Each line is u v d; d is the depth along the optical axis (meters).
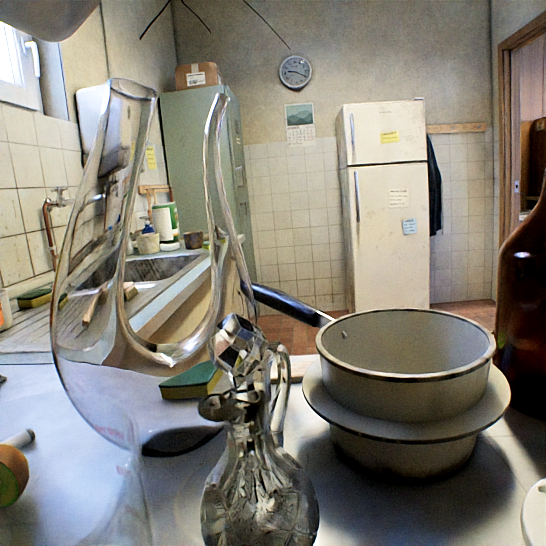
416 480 0.294
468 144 3.011
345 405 0.307
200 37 2.983
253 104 3.081
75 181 1.543
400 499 0.282
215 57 3.013
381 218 2.597
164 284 1.104
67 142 1.491
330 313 3.379
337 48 2.924
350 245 2.768
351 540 0.251
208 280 1.417
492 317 2.867
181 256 1.633
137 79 2.224
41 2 0.340
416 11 2.805
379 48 2.897
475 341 0.341
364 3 2.824
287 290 3.425
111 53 1.892
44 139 1.342
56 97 1.496
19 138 1.209
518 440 0.327
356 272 2.697
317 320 0.425
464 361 0.359
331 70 2.969
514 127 2.755
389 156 2.497
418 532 0.251
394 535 0.251
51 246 1.326
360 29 2.874
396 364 0.417
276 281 3.415
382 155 2.500
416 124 2.434
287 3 2.870
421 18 2.814
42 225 1.318
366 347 0.414
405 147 2.475
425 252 2.625
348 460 0.325
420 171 2.502
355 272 2.698
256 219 3.302
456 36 2.822
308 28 2.905
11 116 1.172
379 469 0.301
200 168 2.635
